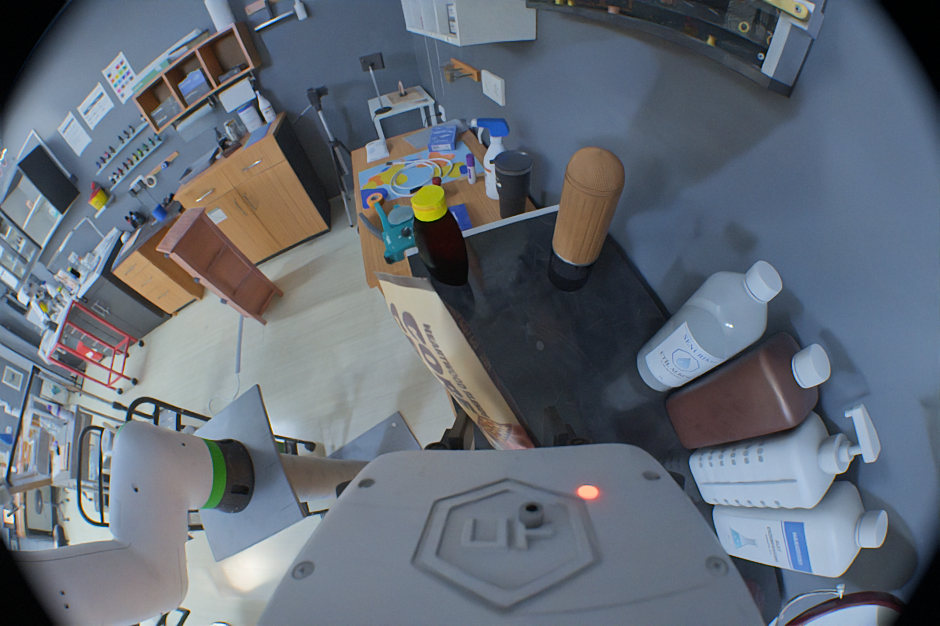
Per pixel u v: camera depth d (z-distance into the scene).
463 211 0.754
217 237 1.163
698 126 0.233
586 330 0.411
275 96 1.265
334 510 0.060
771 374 0.166
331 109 1.525
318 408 1.353
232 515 0.361
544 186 0.701
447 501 0.064
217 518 0.355
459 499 0.064
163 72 0.624
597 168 0.248
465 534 0.051
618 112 0.347
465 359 0.098
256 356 1.533
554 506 0.059
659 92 0.258
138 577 0.109
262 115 1.326
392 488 0.070
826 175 0.114
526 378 0.386
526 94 0.564
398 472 0.079
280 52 1.039
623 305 0.425
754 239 0.226
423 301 0.094
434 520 0.056
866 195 0.081
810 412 0.152
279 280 1.810
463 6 0.325
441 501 0.065
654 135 0.307
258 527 0.354
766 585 0.176
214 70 0.851
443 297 0.459
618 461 0.074
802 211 0.154
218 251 1.193
